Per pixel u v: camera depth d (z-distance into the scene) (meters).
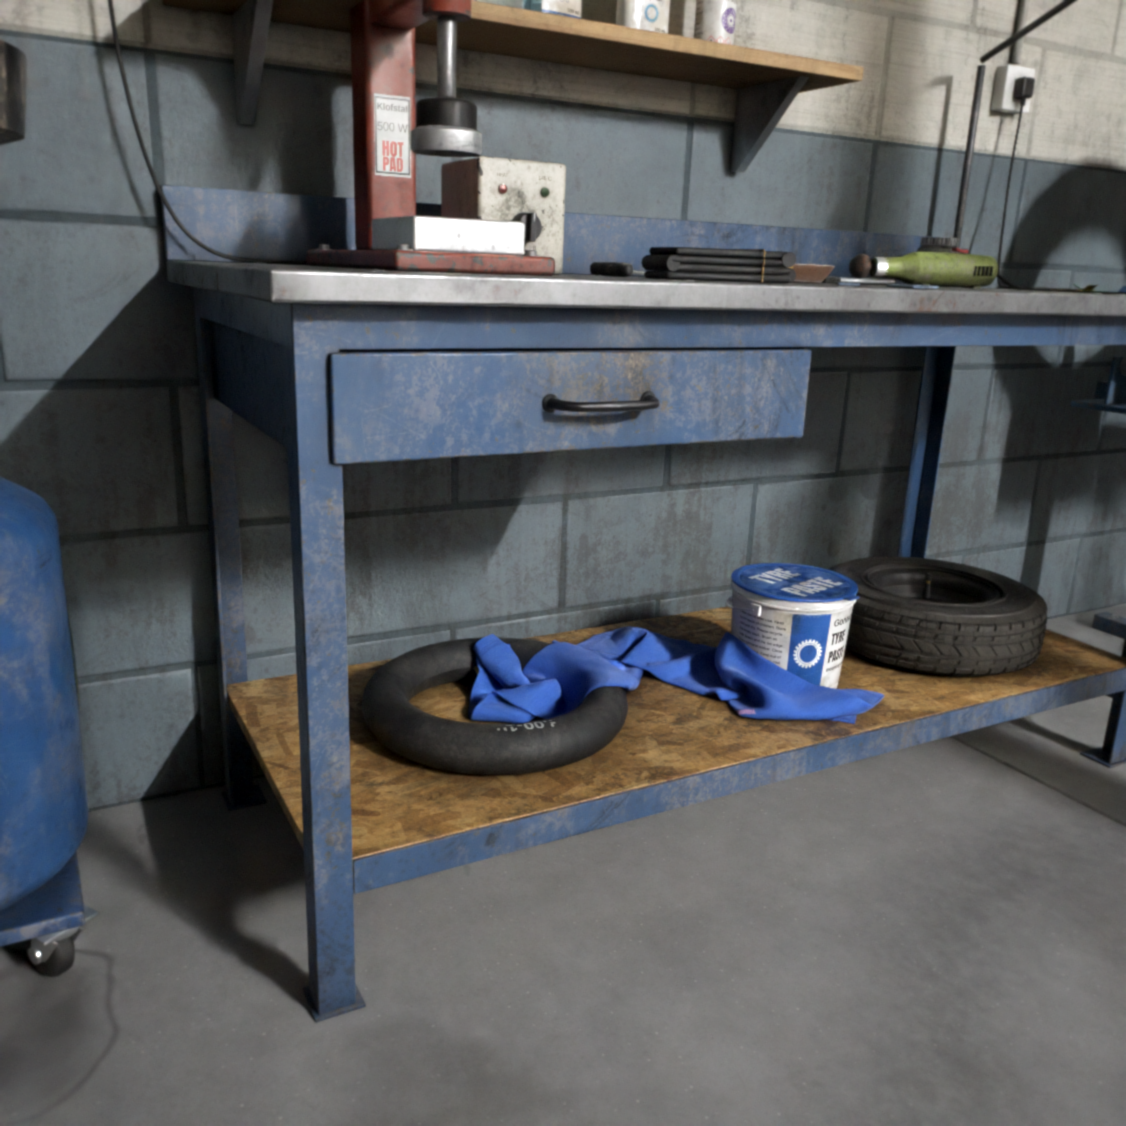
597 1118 1.054
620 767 1.379
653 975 1.270
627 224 1.741
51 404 1.414
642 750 1.430
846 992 1.253
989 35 2.049
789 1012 1.215
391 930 1.337
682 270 1.344
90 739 1.562
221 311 1.257
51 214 1.354
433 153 1.217
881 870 1.514
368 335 0.990
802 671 1.606
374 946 1.304
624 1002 1.221
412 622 1.775
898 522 2.304
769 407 1.244
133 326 1.435
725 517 2.054
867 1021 1.205
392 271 1.035
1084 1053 1.169
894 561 2.009
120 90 1.353
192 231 1.417
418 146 1.153
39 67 1.304
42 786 1.169
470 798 1.284
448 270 1.120
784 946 1.334
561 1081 1.100
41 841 1.176
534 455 1.803
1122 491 2.686
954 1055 1.158
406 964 1.273
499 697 1.524
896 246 2.046
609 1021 1.190
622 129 1.716
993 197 2.174
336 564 1.038
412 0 1.160
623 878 1.469
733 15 1.610
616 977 1.264
